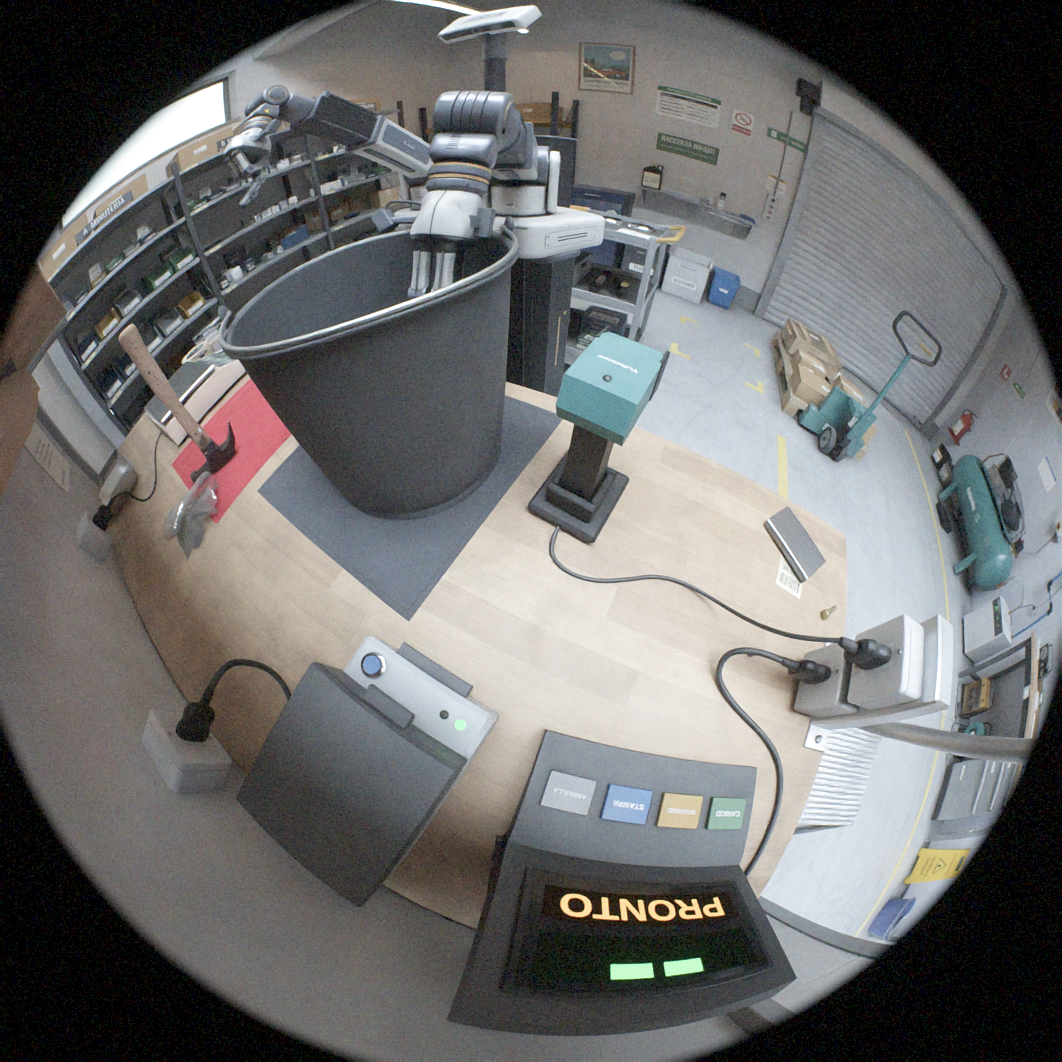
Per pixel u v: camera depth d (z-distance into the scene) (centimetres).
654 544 40.4
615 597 37.4
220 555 39.0
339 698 20.1
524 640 35.2
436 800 17.3
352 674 25.5
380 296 37.6
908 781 65.8
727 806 22.5
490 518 42.0
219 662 31.8
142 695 20.2
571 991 6.2
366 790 17.1
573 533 39.9
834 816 28.0
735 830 20.8
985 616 75.3
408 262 34.3
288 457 47.2
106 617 22.9
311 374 20.0
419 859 23.5
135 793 8.5
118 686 16.8
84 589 20.5
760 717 30.0
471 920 19.7
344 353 19.2
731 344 225.8
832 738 35.9
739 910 11.5
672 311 245.3
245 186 83.0
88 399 78.2
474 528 41.2
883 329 173.8
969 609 107.7
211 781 18.0
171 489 45.3
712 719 30.5
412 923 16.7
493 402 34.2
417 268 24.7
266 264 141.0
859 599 124.4
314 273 29.5
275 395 22.2
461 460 36.1
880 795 69.5
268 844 17.2
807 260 182.2
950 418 162.8
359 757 18.2
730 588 37.6
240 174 18.7
